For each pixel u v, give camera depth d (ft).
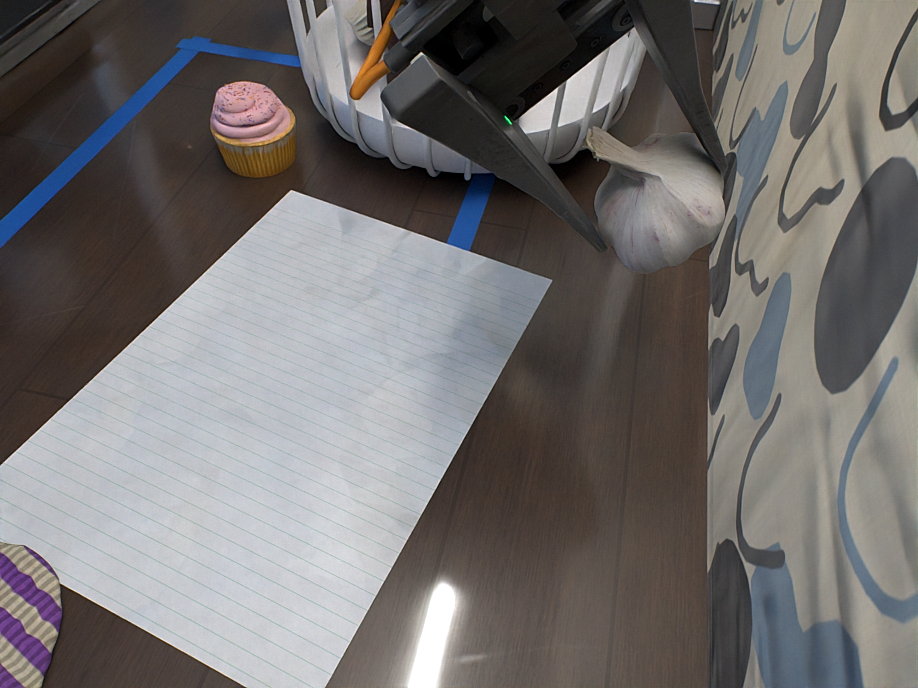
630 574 1.132
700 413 1.340
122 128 1.885
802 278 0.966
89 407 1.307
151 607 1.076
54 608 1.061
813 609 0.734
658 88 2.100
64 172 1.755
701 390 1.376
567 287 1.549
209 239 1.615
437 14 0.741
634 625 1.080
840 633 0.669
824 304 0.868
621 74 1.635
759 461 0.990
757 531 0.943
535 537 1.167
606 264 1.601
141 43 2.175
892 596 0.594
